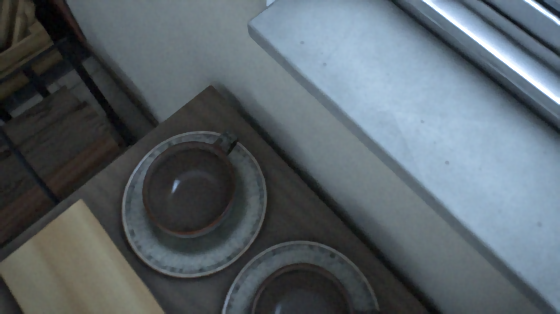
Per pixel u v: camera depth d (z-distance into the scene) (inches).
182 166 24.53
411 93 16.10
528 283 13.36
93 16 47.19
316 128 21.13
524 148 15.19
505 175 14.78
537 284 13.33
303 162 25.11
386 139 15.33
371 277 22.80
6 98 59.74
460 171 14.84
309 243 23.05
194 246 23.23
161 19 29.64
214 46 25.07
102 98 55.07
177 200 24.07
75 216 23.44
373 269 22.97
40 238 22.95
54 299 21.71
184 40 28.53
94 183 24.92
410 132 15.45
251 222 23.71
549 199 14.44
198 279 22.75
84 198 24.55
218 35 23.67
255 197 24.30
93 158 49.72
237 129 26.33
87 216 23.44
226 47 23.80
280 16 17.57
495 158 15.04
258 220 23.61
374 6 17.79
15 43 58.26
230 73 25.67
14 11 59.11
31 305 21.59
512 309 17.11
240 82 25.29
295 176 25.10
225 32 22.72
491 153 15.12
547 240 13.88
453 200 14.42
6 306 22.21
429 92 16.12
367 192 20.94
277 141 26.37
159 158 23.25
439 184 14.65
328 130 20.27
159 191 23.86
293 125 23.07
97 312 21.46
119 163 25.42
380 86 16.23
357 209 23.08
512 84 15.87
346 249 23.39
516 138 15.35
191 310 22.13
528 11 15.71
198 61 28.88
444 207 14.38
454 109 15.83
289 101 21.70
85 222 23.31
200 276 22.35
